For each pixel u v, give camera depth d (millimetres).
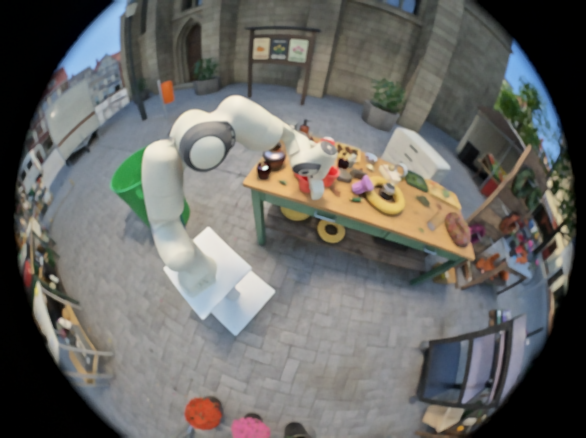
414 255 1436
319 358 1031
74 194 1425
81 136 1715
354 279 1472
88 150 2193
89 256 1022
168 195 311
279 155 927
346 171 1007
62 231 941
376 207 905
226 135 283
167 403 497
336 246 1410
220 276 705
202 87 4138
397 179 1064
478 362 380
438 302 1341
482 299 1312
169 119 3141
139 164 1164
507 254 798
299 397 807
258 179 946
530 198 421
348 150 1210
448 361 760
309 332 1162
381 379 893
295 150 583
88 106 1608
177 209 360
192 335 991
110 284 979
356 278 1484
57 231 869
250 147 408
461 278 1530
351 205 916
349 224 981
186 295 620
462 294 1387
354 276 1490
